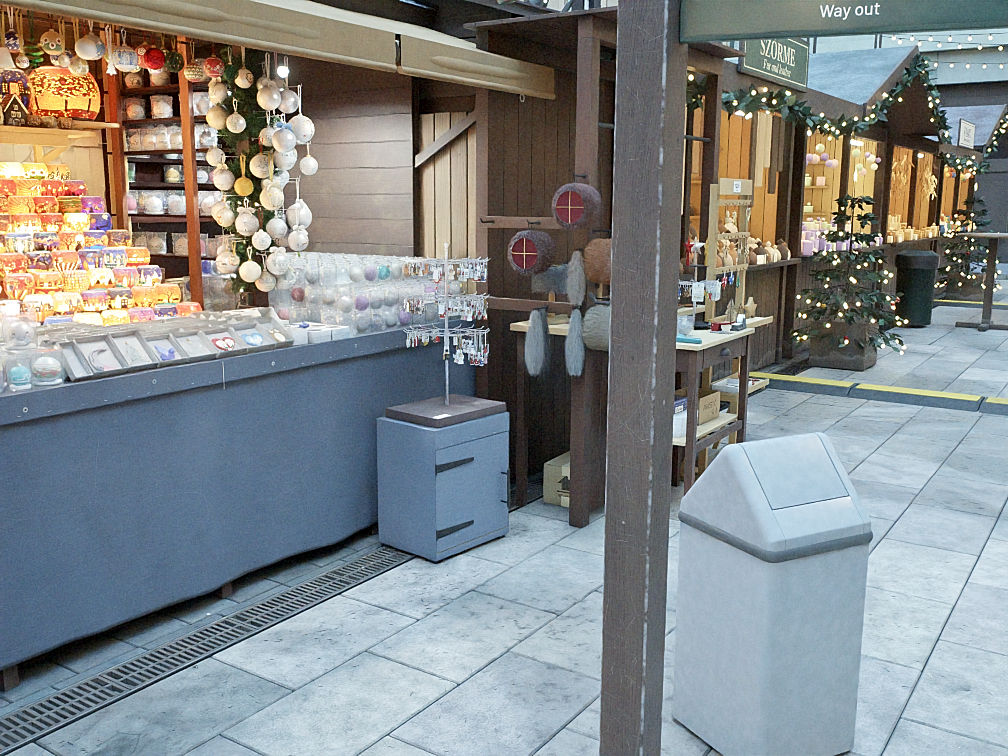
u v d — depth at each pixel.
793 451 2.482
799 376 8.082
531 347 4.174
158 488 3.218
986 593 3.620
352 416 3.990
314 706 2.791
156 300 3.994
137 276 4.042
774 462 2.437
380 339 4.058
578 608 3.471
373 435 4.111
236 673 2.984
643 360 1.440
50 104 4.387
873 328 8.454
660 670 1.574
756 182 7.828
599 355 4.327
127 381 3.057
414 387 4.307
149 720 2.713
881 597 3.580
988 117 14.795
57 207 4.221
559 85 4.921
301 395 3.724
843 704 2.512
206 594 3.577
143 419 3.138
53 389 2.850
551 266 4.420
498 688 2.899
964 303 13.517
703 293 4.501
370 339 4.005
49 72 4.378
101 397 2.986
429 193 4.972
